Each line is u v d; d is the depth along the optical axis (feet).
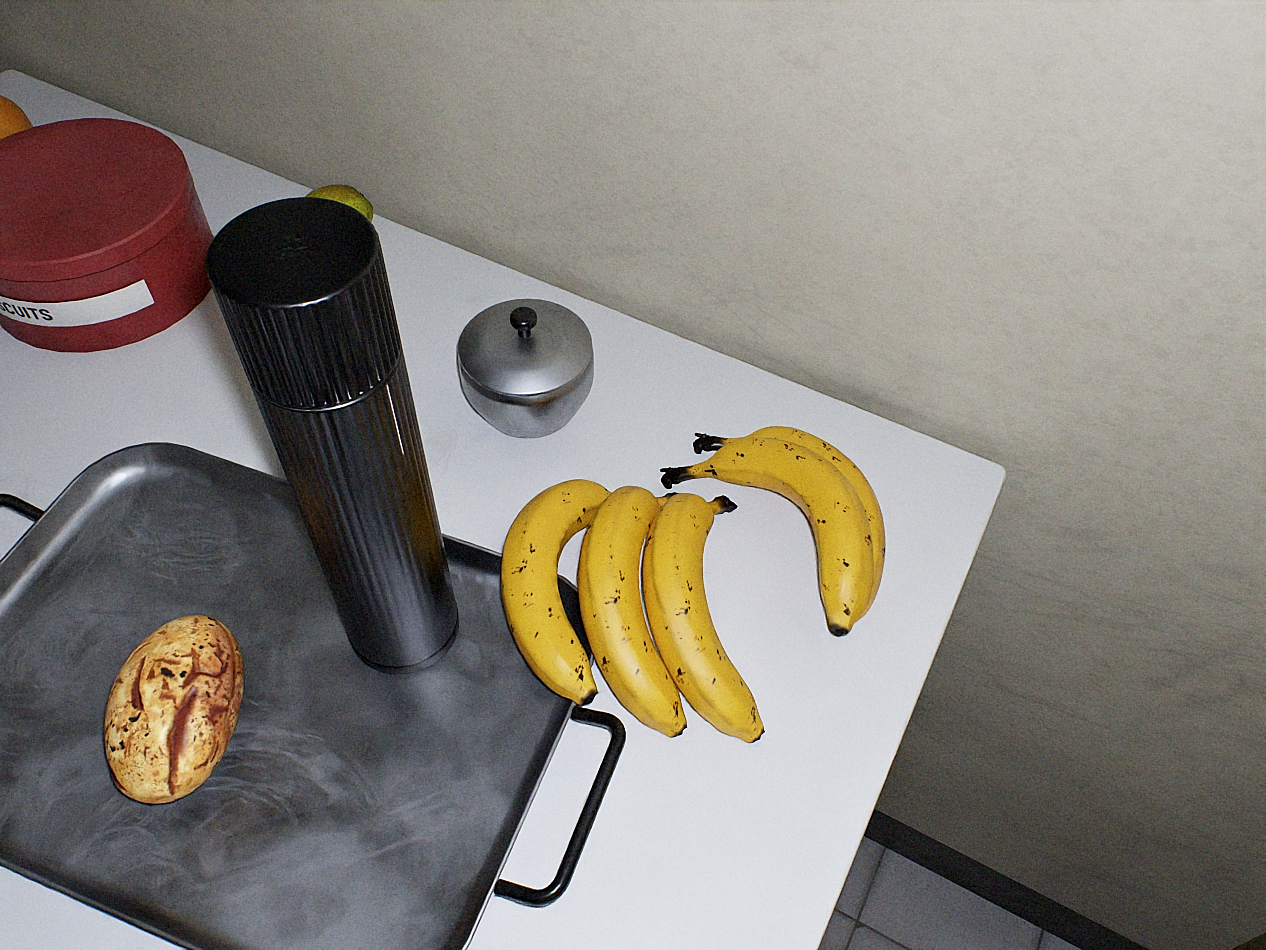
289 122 2.797
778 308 2.396
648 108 2.175
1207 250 1.801
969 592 2.785
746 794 1.851
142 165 2.482
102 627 2.011
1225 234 1.766
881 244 2.128
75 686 1.934
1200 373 1.977
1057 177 1.841
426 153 2.615
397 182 2.752
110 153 2.507
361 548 1.616
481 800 1.822
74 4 2.897
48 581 2.071
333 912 1.700
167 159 2.495
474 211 2.681
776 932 1.709
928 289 2.150
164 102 3.016
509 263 2.760
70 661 1.965
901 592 2.122
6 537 2.145
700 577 1.942
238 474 2.198
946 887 4.111
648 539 1.980
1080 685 2.833
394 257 2.715
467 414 2.386
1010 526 2.528
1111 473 2.256
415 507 1.623
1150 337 1.975
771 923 1.717
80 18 2.929
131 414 2.359
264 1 2.515
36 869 1.693
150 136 2.550
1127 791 3.080
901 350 2.303
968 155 1.895
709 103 2.092
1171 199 1.769
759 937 1.703
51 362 2.451
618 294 2.634
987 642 2.902
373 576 1.684
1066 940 3.990
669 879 1.757
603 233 2.505
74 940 1.672
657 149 2.241
